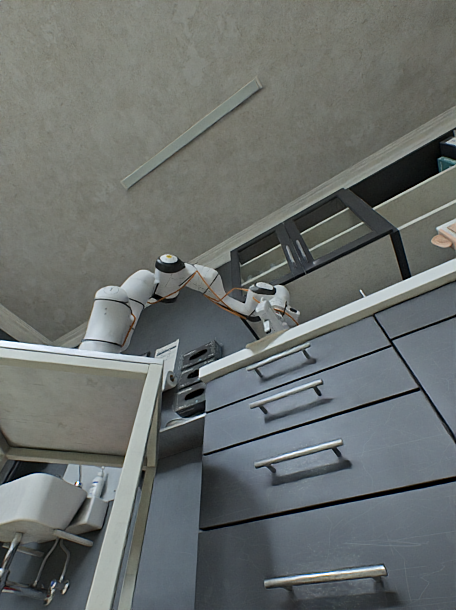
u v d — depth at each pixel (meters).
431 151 1.489
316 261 1.268
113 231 2.517
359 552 0.415
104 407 0.676
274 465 0.568
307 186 2.278
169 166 2.198
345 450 0.517
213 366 0.843
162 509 1.210
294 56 1.808
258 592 0.446
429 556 0.376
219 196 2.330
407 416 0.500
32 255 2.665
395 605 0.363
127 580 0.619
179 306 2.451
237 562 0.489
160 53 1.804
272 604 0.428
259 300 1.195
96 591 0.319
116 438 0.761
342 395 0.590
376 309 0.686
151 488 0.764
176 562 1.033
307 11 1.687
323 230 1.554
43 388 0.634
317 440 0.556
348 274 1.269
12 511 1.156
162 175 2.237
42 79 1.887
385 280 1.286
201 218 2.441
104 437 0.759
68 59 1.825
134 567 0.637
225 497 0.577
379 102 1.947
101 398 0.655
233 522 0.539
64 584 1.199
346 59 1.815
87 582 1.169
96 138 2.089
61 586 1.187
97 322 0.858
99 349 0.797
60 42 1.777
